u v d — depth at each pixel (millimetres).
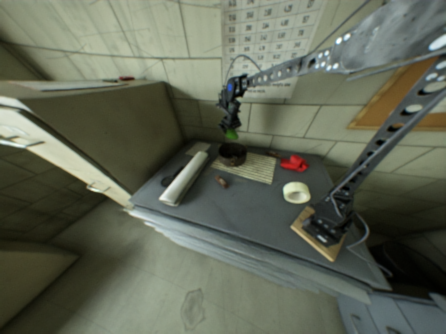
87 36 781
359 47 208
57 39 856
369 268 406
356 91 595
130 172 698
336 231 374
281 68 326
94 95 508
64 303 1004
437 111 586
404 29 180
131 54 765
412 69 521
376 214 1119
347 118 674
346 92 605
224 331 861
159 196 618
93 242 1285
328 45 525
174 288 1009
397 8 180
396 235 1244
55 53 929
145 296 988
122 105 601
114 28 707
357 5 462
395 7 180
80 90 516
